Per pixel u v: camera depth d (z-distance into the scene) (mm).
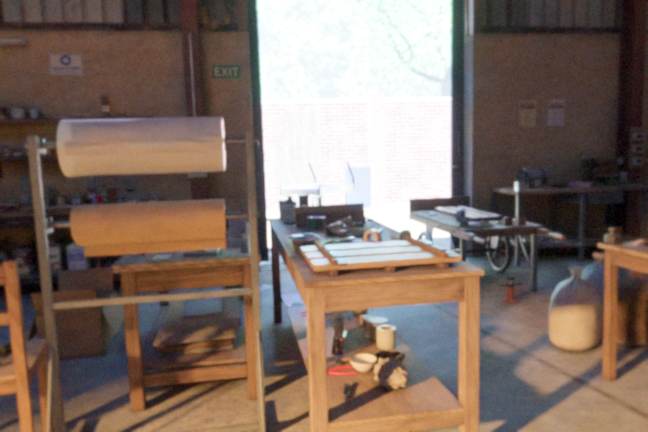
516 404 2604
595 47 6010
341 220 3063
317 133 11804
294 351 3380
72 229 2108
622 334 3266
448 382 2870
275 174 11755
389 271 2075
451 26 5989
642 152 6015
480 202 5997
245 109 5443
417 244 2379
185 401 2742
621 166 6229
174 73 5286
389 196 12255
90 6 5178
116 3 5215
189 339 2844
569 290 3212
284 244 2771
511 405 2596
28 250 4873
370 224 3405
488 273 5275
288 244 2767
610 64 6066
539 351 3259
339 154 11943
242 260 2613
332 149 11903
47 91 5111
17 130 5107
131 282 2565
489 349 3315
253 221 2229
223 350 2889
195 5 5047
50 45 5068
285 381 2944
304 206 3345
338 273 2086
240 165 5501
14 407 2733
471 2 5750
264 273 5570
